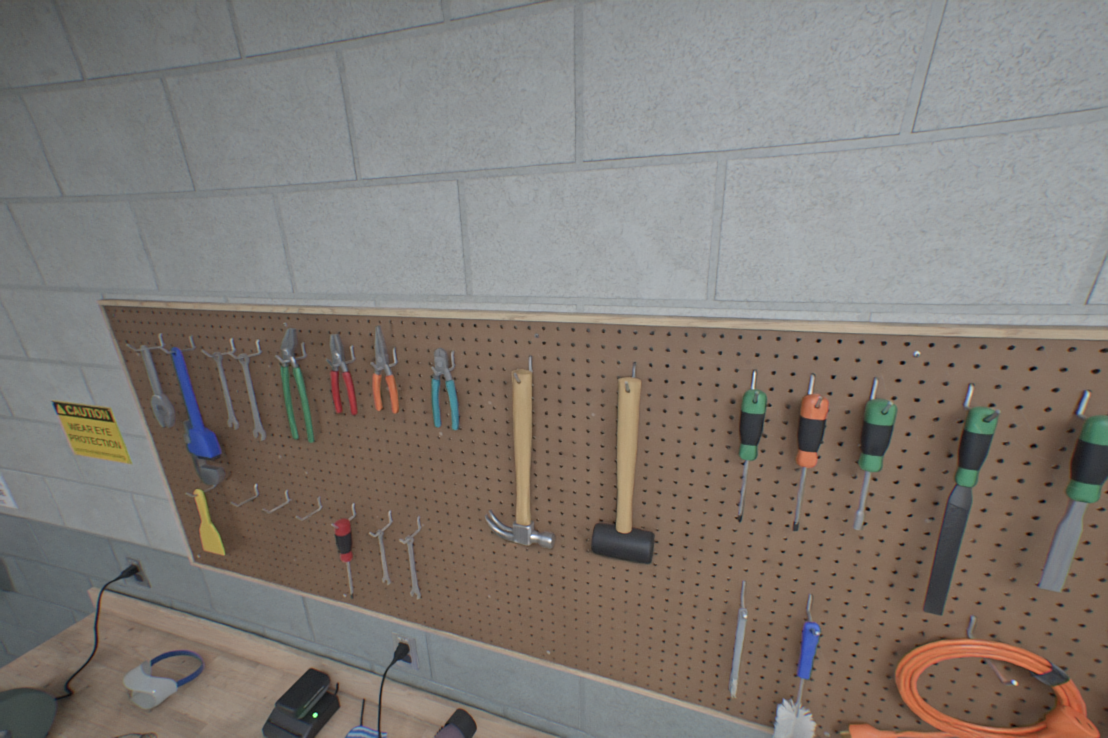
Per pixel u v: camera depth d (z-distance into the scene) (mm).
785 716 816
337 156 832
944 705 768
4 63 1016
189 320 1064
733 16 586
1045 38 514
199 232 999
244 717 1301
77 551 1671
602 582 916
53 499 1606
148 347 1092
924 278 608
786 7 568
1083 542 634
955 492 609
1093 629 660
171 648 1528
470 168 759
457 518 988
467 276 827
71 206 1100
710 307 709
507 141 725
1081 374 572
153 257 1070
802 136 601
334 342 882
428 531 1030
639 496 825
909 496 678
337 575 1193
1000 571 672
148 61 898
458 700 1237
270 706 1325
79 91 977
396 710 1296
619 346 775
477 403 875
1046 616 673
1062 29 509
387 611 1173
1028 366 585
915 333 607
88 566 1682
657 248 704
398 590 1132
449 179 779
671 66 623
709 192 657
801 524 744
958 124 553
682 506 804
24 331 1328
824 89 580
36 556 1780
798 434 651
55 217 1130
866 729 779
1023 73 526
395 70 747
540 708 1138
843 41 561
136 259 1090
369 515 1078
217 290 1038
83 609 1807
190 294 1074
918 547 697
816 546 748
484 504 951
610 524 812
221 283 1027
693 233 681
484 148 741
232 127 885
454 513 987
